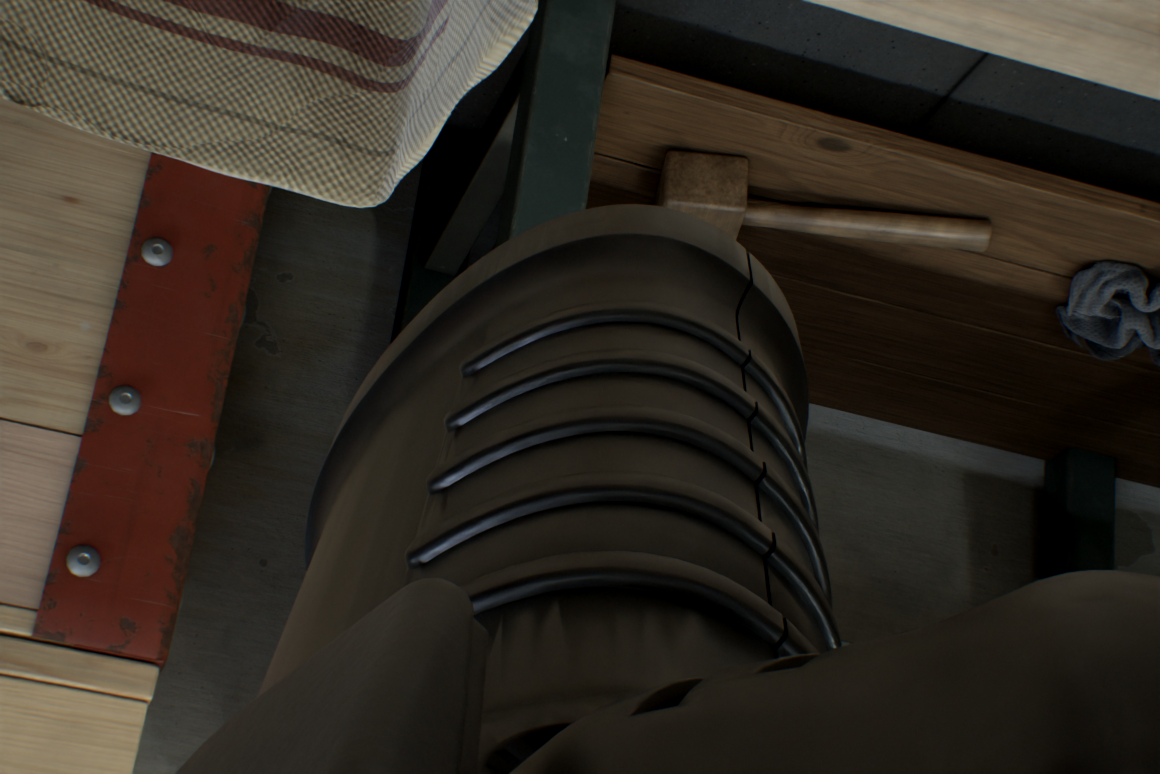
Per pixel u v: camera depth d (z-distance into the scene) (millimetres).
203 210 1324
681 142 1860
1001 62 2042
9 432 1239
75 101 409
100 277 1292
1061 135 2149
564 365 146
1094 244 1938
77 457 1243
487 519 124
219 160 415
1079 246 1945
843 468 2369
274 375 2205
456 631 72
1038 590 64
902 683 64
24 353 1260
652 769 66
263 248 2255
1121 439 2330
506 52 361
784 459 147
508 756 91
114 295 1290
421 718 67
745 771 64
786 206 1903
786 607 120
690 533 120
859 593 2317
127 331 1280
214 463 2150
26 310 1270
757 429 146
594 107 1734
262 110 421
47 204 1299
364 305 2266
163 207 1317
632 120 1836
